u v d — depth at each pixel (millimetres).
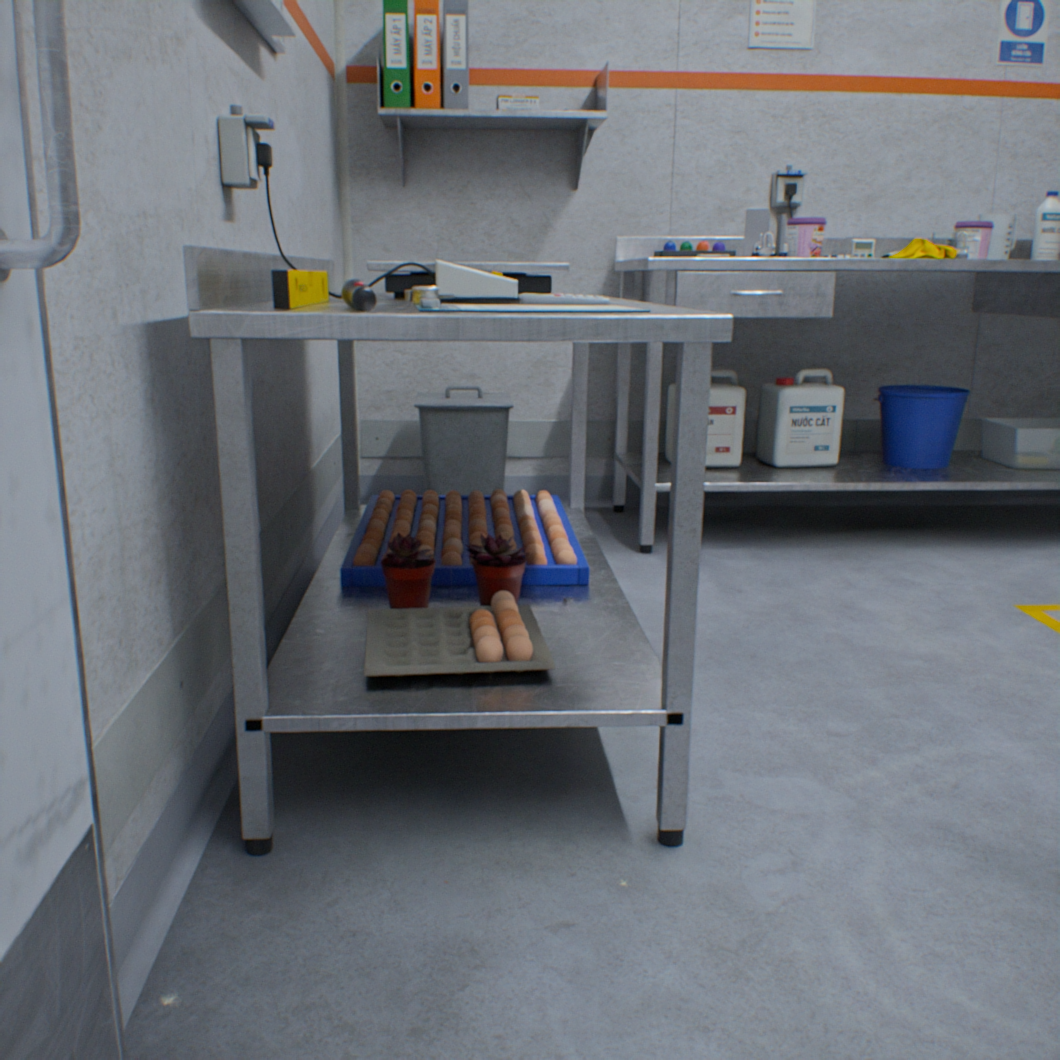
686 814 1597
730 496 4028
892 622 2672
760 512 3910
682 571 1497
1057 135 3750
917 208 3793
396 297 2183
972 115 3720
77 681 984
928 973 1325
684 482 1464
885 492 4055
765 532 3604
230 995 1277
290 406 2575
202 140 1734
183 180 1613
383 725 1535
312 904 1461
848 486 3299
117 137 1303
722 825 1677
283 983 1299
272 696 1597
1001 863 1576
